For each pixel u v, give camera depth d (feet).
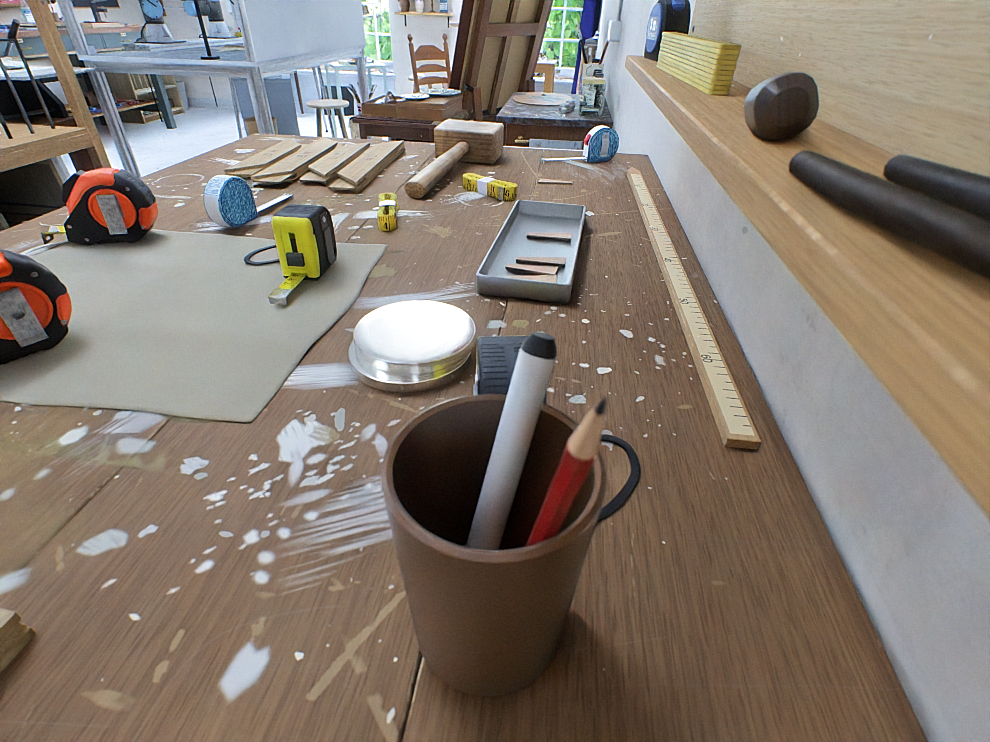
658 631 0.787
